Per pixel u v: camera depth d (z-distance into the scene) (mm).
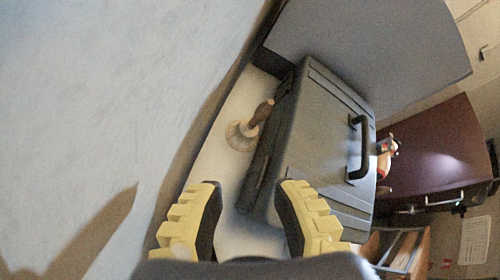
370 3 188
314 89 303
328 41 314
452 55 146
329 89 319
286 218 78
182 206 72
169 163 165
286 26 320
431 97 702
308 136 261
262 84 462
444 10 88
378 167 395
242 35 205
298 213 69
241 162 374
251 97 434
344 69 364
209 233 69
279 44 373
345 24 258
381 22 210
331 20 264
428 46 180
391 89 338
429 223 1227
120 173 62
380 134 1216
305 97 285
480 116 428
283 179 100
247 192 305
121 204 71
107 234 58
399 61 260
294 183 94
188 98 127
